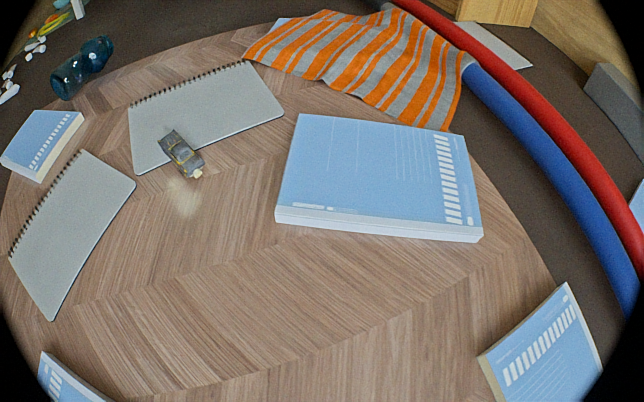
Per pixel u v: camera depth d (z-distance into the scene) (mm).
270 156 347
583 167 311
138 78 456
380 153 329
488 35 590
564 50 651
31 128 370
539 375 182
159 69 469
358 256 279
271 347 229
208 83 419
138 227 289
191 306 245
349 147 333
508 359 197
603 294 235
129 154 349
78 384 166
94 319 224
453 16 658
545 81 508
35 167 314
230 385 206
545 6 639
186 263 269
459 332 233
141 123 372
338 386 210
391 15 523
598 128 434
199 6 660
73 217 283
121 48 548
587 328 198
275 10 611
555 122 346
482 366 208
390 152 330
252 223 297
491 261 273
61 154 352
